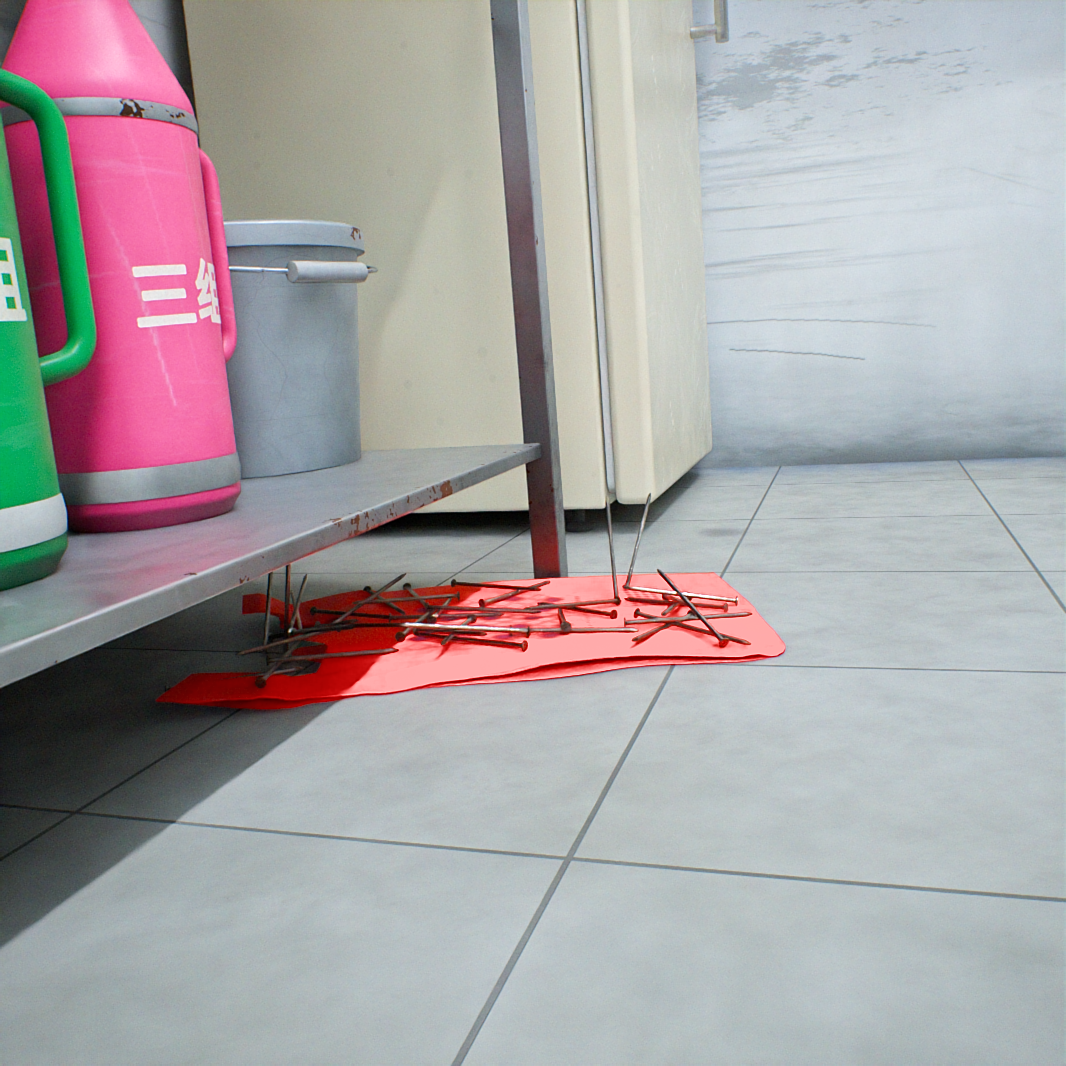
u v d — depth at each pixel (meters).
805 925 0.418
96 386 0.616
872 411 1.752
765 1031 0.356
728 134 1.733
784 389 1.790
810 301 1.747
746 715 0.653
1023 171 1.609
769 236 1.746
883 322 1.718
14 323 0.482
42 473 0.499
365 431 1.363
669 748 0.610
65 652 0.405
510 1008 0.380
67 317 0.569
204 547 0.560
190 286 0.640
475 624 0.859
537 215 0.983
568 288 1.240
